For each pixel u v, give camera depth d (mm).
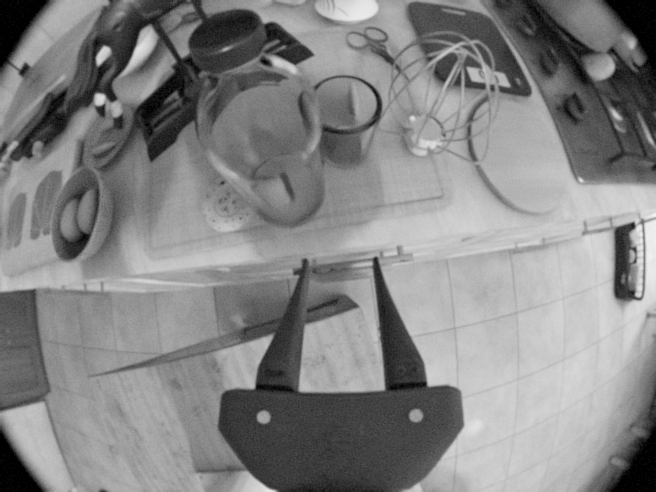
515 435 1003
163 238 279
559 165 262
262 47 89
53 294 398
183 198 284
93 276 283
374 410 103
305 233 276
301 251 274
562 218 265
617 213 260
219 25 80
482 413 1041
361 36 307
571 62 293
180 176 288
